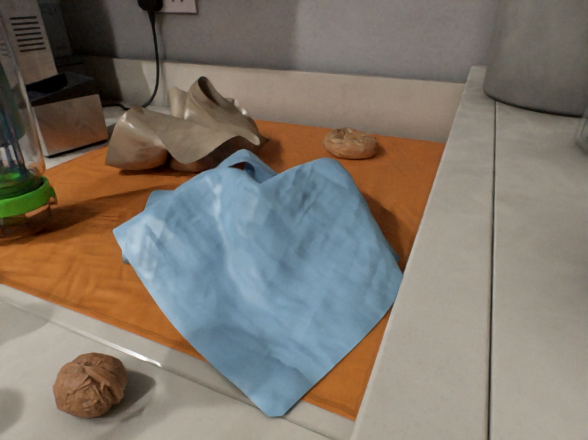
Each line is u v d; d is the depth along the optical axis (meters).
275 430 0.255
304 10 0.735
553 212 0.188
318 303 0.340
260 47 0.803
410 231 0.457
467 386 0.107
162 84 0.919
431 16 0.658
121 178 0.591
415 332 0.124
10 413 0.266
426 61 0.692
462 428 0.097
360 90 0.741
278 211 0.355
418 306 0.134
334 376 0.288
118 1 0.888
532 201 0.198
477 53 0.656
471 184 0.215
